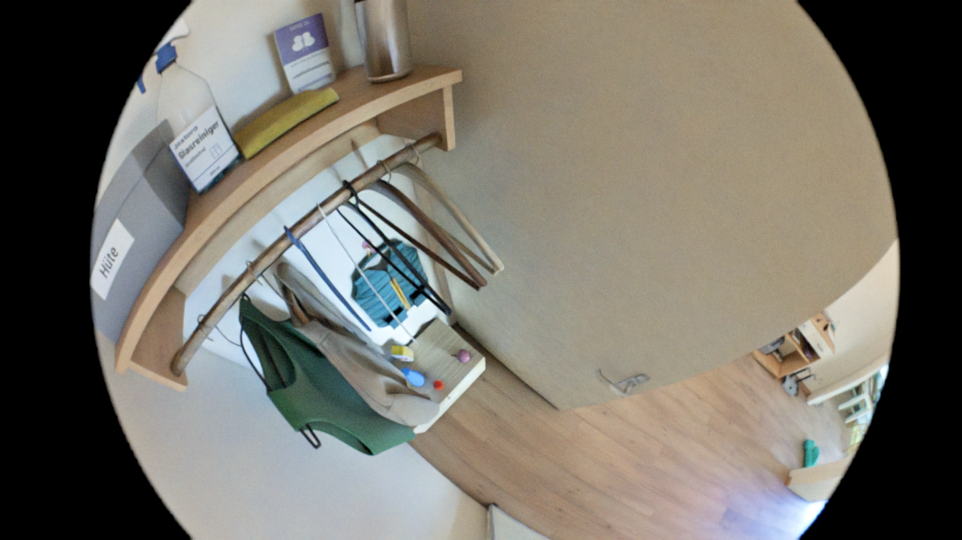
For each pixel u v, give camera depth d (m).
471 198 0.681
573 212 0.467
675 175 0.279
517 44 0.295
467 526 0.796
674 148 0.256
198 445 0.173
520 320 0.990
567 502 1.198
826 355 0.856
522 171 0.489
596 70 0.256
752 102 0.141
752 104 0.142
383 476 0.763
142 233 0.089
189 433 0.169
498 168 0.530
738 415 1.382
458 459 1.367
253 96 0.265
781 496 0.709
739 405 1.430
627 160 0.321
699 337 0.400
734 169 0.207
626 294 0.496
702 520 0.918
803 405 1.227
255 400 0.473
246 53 0.193
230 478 0.192
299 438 0.535
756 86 0.125
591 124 0.322
